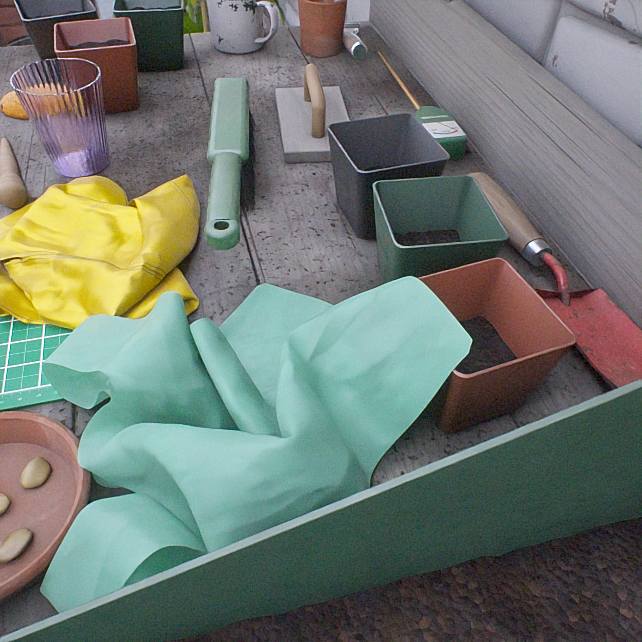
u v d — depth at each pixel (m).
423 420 0.434
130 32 0.729
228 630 0.317
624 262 0.495
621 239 0.493
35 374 0.450
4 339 0.474
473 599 0.329
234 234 0.466
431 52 0.778
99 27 0.738
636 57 0.493
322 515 0.254
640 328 0.489
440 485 0.262
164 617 0.288
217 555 0.257
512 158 0.633
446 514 0.287
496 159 0.665
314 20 0.837
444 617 0.324
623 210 0.486
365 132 0.582
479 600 0.329
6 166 0.616
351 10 1.165
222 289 0.525
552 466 0.279
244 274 0.540
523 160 0.613
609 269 0.514
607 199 0.502
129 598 0.262
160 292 0.489
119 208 0.561
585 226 0.535
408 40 0.842
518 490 0.289
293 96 0.754
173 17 0.772
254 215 0.602
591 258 0.535
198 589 0.275
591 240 0.531
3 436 0.402
